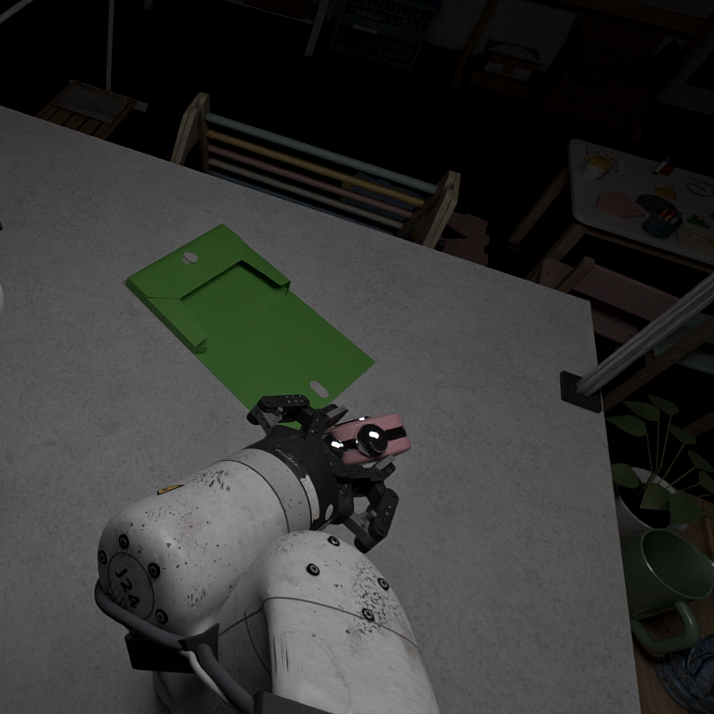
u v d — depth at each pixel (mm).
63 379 961
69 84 2836
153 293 1059
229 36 3442
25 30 3299
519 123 3067
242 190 1311
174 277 1086
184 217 1238
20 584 759
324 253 1201
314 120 2934
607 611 794
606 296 1689
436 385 1011
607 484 915
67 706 680
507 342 1085
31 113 2784
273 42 3436
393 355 1045
